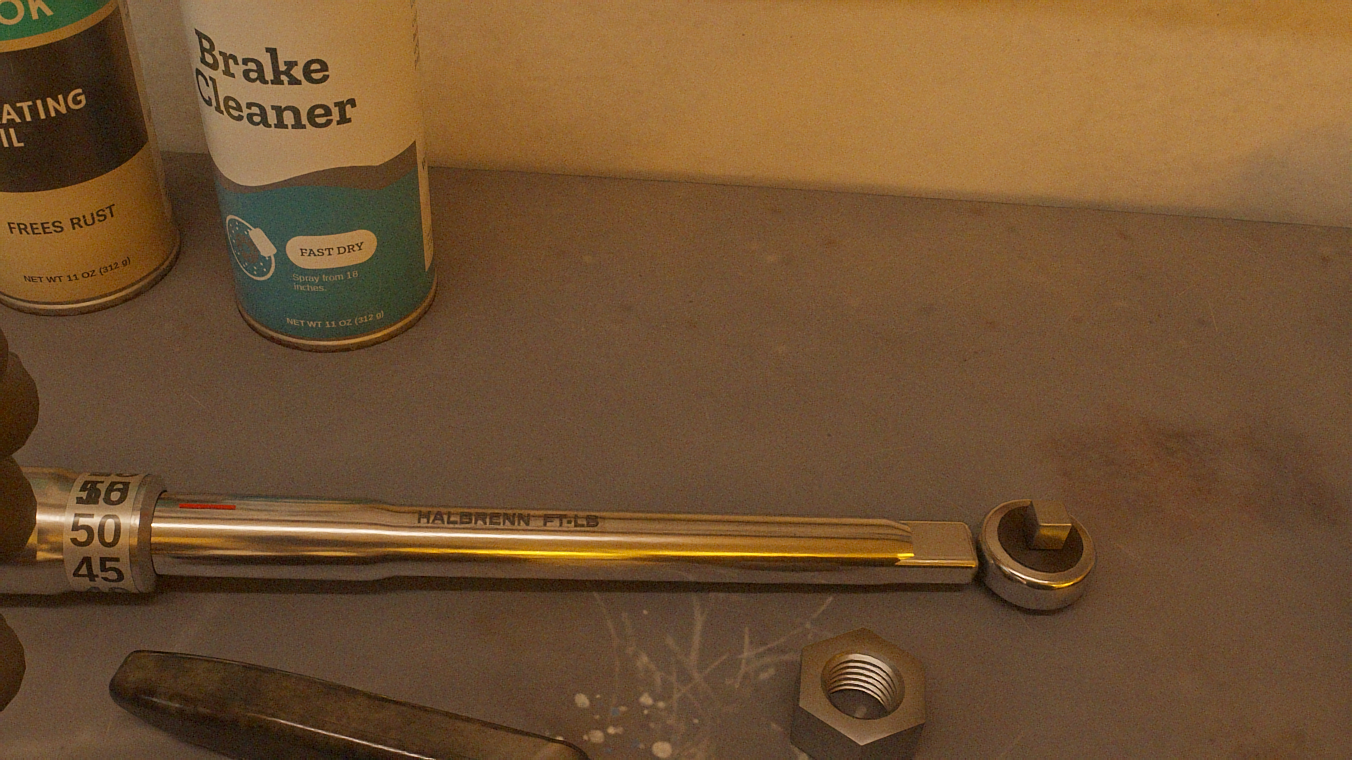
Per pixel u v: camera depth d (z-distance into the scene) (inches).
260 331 16.52
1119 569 14.67
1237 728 13.18
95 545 12.66
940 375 16.90
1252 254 19.40
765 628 13.76
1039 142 19.92
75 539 12.64
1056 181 20.38
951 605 14.14
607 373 16.51
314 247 15.37
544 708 12.86
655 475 15.28
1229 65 18.98
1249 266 19.17
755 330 17.32
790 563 13.65
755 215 19.25
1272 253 19.46
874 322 17.61
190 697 11.77
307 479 14.87
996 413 16.44
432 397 15.99
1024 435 16.18
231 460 15.00
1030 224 19.57
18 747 12.12
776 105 19.56
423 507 13.49
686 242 18.65
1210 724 13.20
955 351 17.28
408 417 15.71
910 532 13.94
